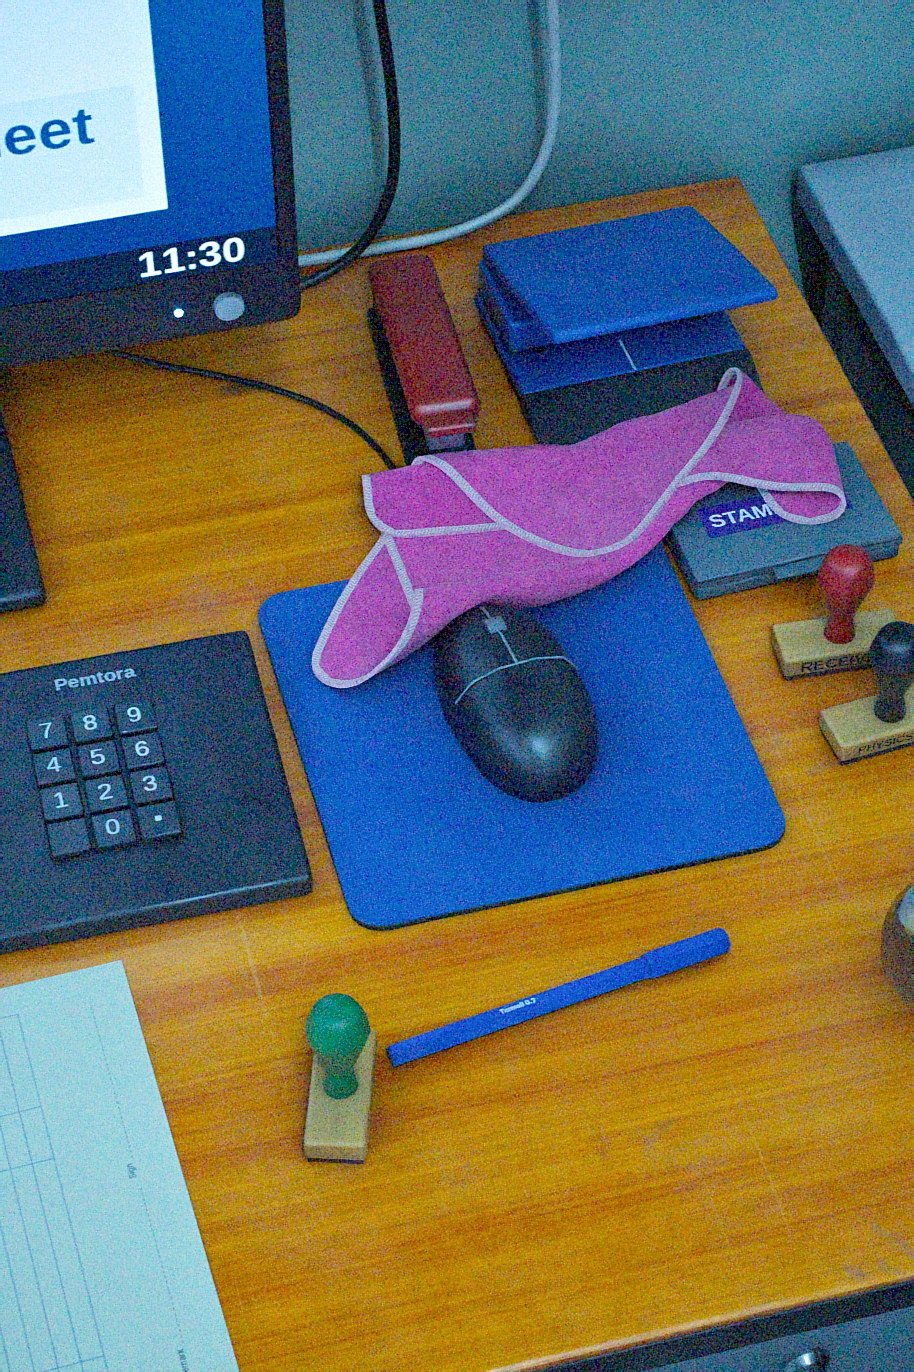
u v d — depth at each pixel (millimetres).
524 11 1497
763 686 1334
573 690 1284
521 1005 1203
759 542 1376
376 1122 1175
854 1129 1172
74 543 1398
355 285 1526
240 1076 1190
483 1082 1188
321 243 1568
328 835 1271
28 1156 1164
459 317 1509
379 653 1337
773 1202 1149
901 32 1569
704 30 1535
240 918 1245
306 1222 1144
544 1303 1119
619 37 1524
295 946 1235
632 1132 1172
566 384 1456
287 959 1230
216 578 1382
